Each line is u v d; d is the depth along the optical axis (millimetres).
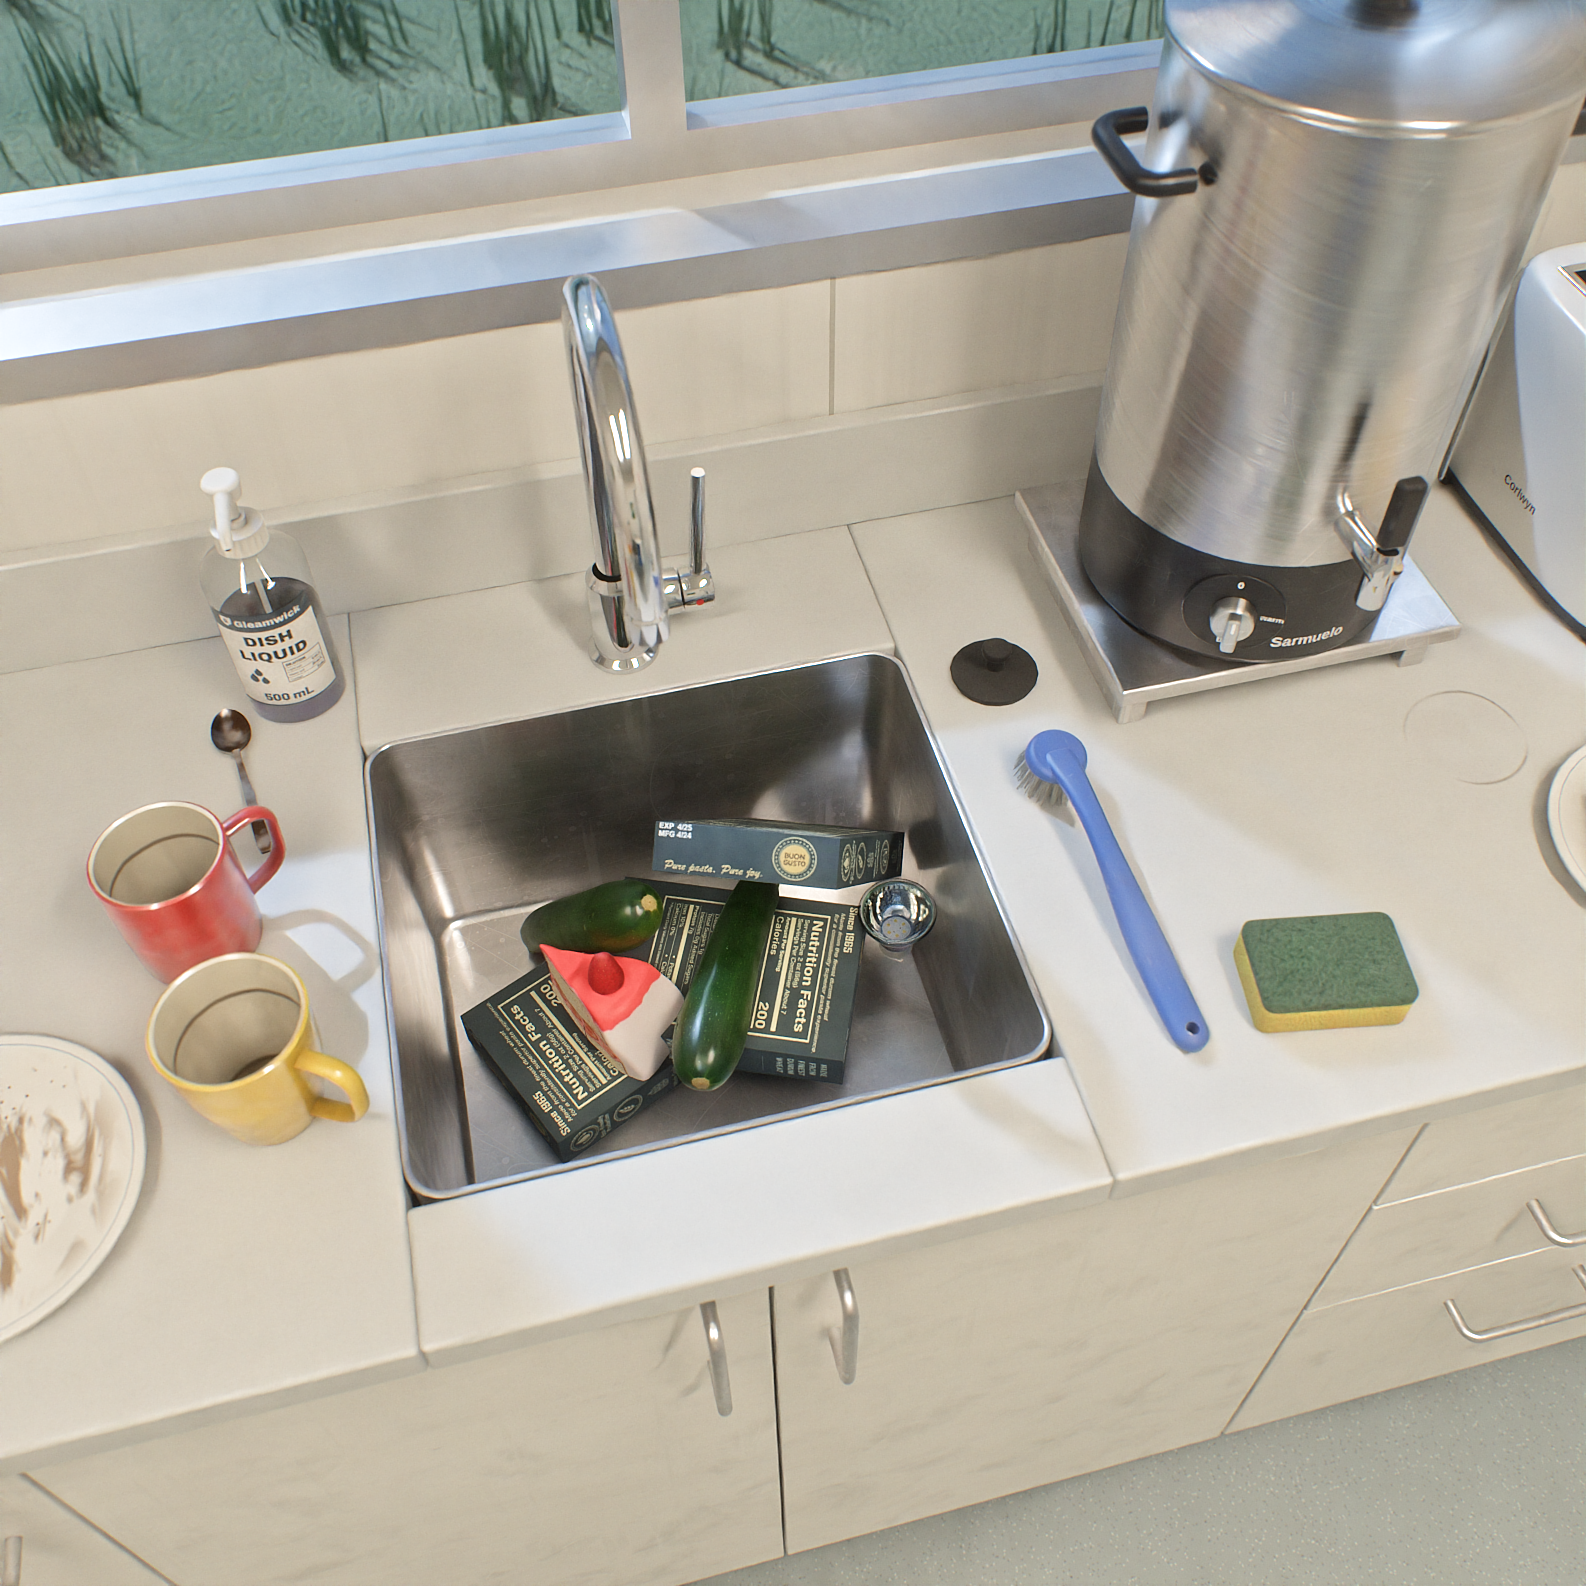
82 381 1014
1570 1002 968
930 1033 1204
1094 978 983
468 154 1079
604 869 1275
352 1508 1090
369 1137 919
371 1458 1025
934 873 1161
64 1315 853
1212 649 1076
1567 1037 952
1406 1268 1277
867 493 1235
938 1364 1167
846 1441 1259
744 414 1170
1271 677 1145
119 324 1012
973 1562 1592
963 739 1110
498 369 1088
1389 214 816
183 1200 895
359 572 1170
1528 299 1142
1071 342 1194
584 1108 1123
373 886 1037
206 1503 1014
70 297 1036
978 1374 1210
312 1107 906
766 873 1064
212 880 926
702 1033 1064
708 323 1102
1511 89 787
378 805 1106
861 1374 1141
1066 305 1167
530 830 1218
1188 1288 1177
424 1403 975
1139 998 973
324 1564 1169
